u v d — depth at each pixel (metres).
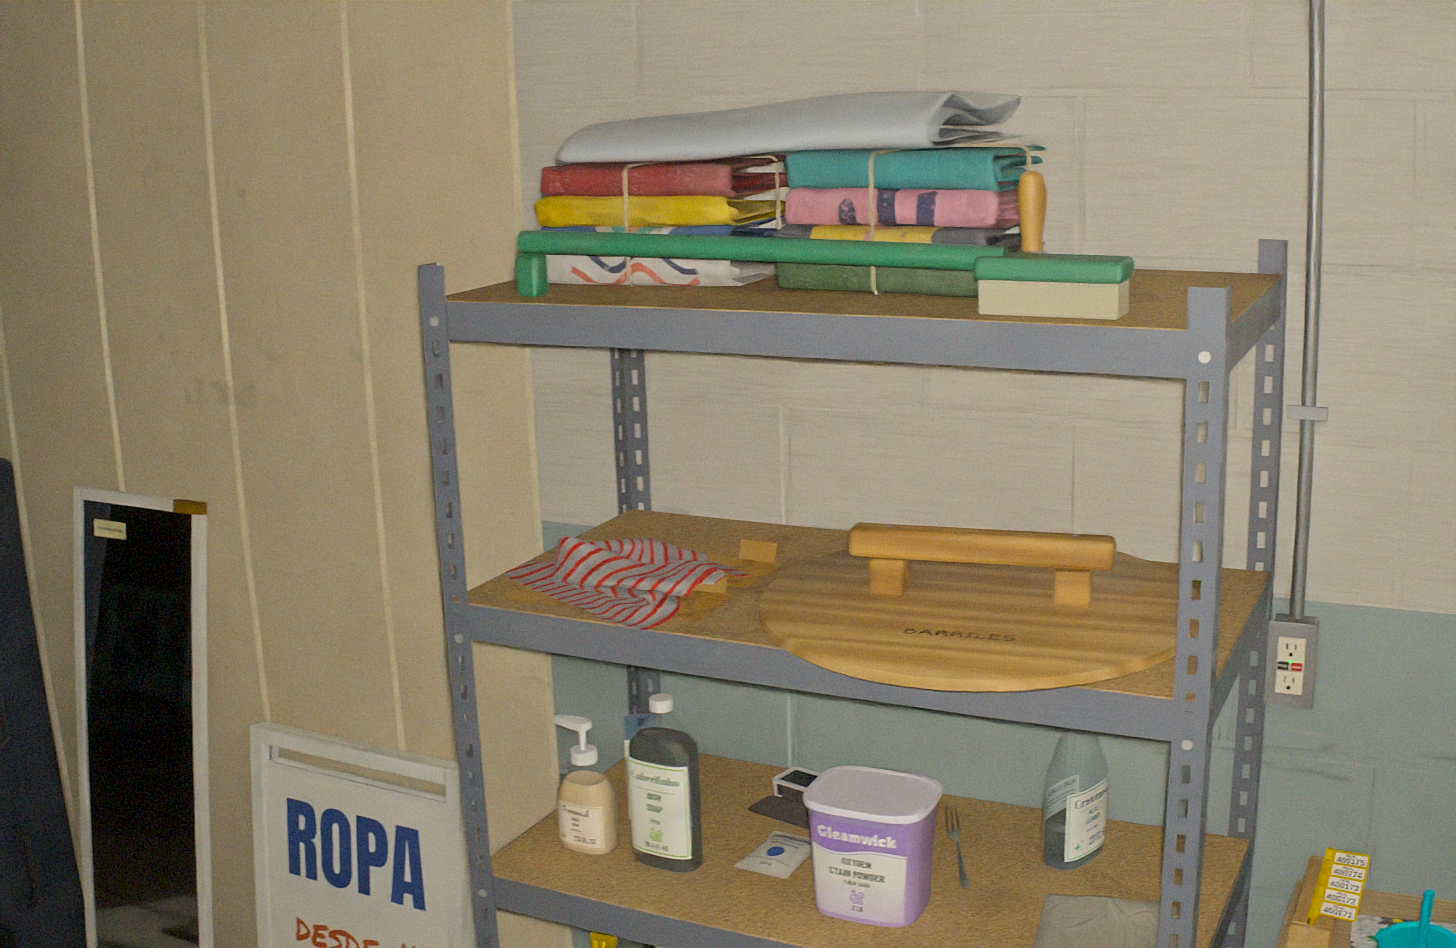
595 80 2.195
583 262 1.876
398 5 2.316
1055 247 1.958
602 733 2.441
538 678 2.473
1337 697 1.917
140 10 2.553
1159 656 1.615
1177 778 1.542
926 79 1.985
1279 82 1.790
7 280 2.849
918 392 2.084
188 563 2.736
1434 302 1.765
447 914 2.572
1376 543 1.856
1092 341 1.489
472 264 2.356
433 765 2.565
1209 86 1.829
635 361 2.240
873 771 1.900
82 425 2.833
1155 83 1.857
